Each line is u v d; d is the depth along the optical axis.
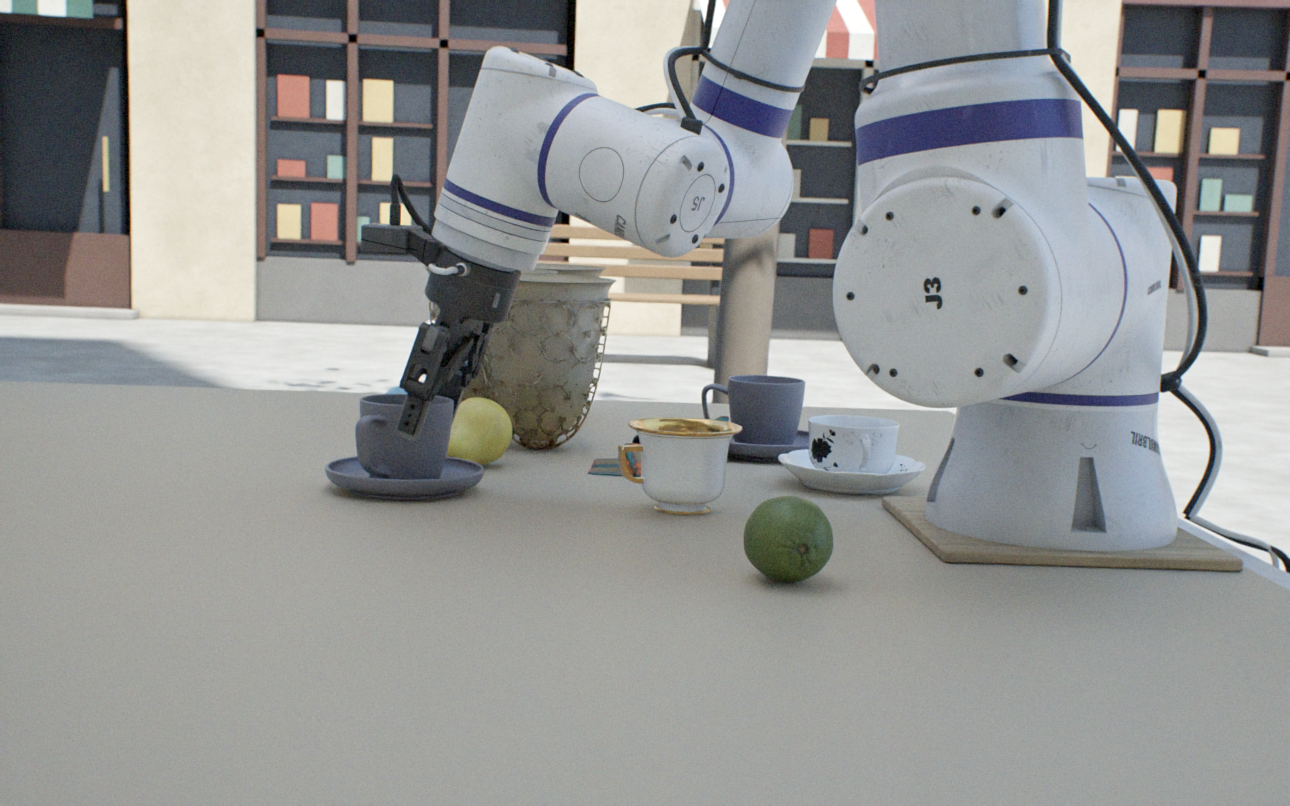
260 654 0.935
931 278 1.106
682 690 0.896
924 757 0.805
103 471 1.493
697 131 1.338
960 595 1.143
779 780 0.764
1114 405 1.275
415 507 1.379
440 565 1.170
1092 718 0.880
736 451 1.681
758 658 0.964
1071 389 1.268
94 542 1.206
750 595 1.117
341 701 0.855
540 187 1.341
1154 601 1.152
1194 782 0.790
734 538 1.303
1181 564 1.255
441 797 0.726
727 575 1.174
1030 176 1.099
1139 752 0.829
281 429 1.786
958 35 1.113
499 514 1.363
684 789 0.747
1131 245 1.237
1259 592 1.196
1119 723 0.874
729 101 1.383
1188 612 1.125
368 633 0.986
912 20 1.127
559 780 0.752
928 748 0.818
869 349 1.135
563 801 0.727
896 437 1.545
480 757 0.779
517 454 1.679
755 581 1.159
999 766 0.797
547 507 1.401
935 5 1.117
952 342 1.102
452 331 1.389
